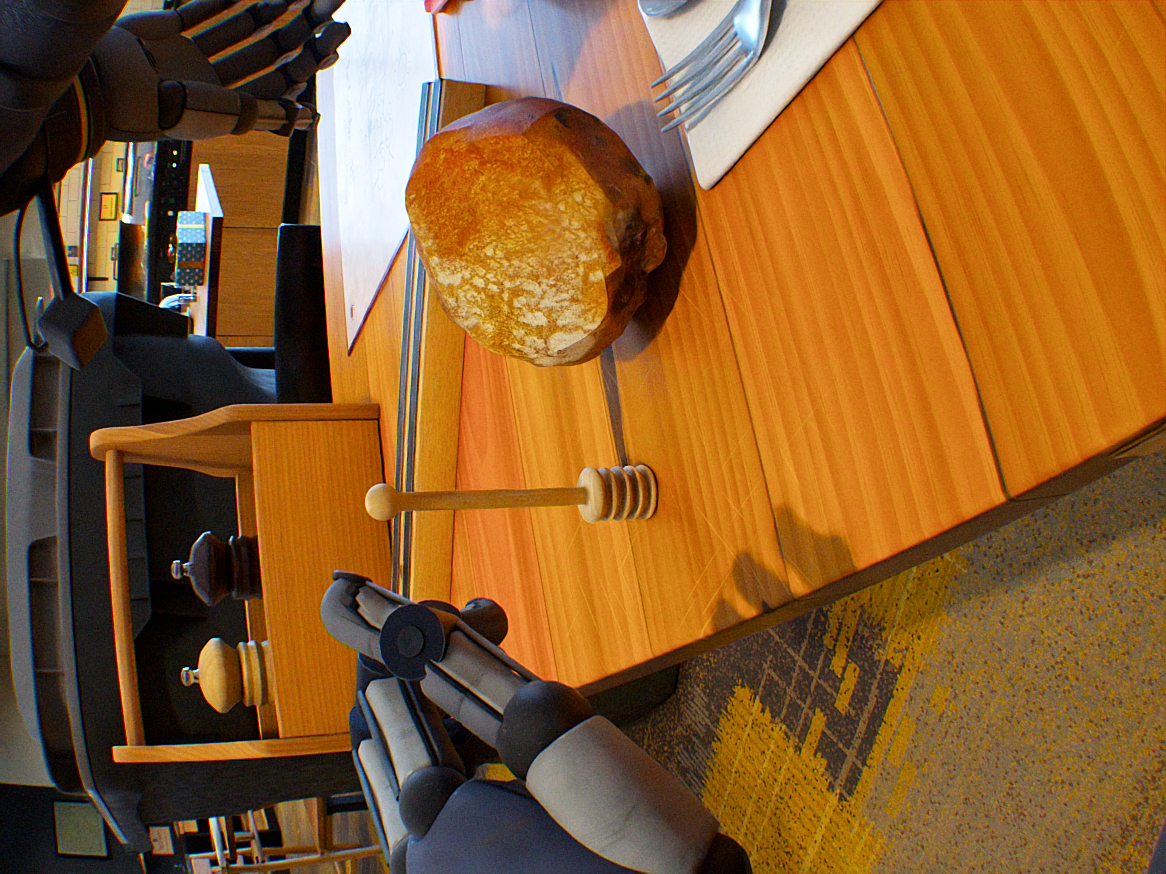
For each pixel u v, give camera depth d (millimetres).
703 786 1681
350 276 834
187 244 2574
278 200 5265
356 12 857
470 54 565
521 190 336
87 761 1093
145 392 1432
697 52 329
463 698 203
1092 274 198
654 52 371
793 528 299
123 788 1137
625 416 395
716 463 337
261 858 3638
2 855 6250
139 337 1481
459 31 585
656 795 183
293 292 1237
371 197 770
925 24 241
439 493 341
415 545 579
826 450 285
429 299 551
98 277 5605
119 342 1453
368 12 810
